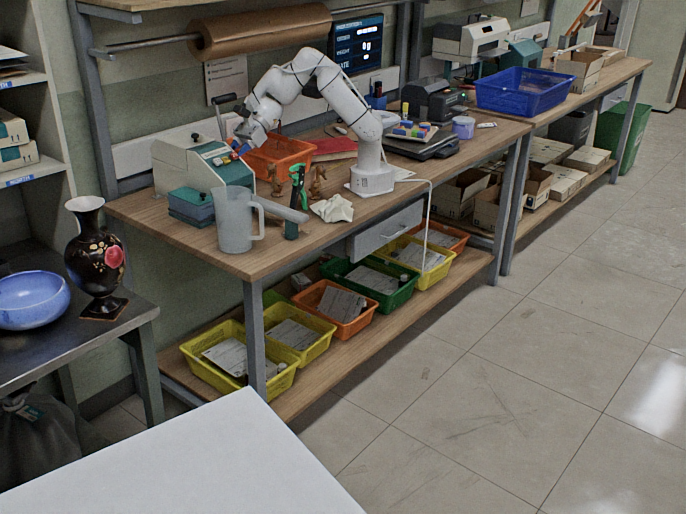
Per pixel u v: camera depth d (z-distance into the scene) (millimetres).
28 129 1736
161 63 2195
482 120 3024
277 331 2590
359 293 2829
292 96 2100
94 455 1082
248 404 1196
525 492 2197
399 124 2734
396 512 2114
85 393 2398
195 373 2412
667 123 5935
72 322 1604
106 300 1623
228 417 1165
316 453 2329
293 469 1062
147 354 1739
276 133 2702
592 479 2254
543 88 3563
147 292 2473
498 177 4101
